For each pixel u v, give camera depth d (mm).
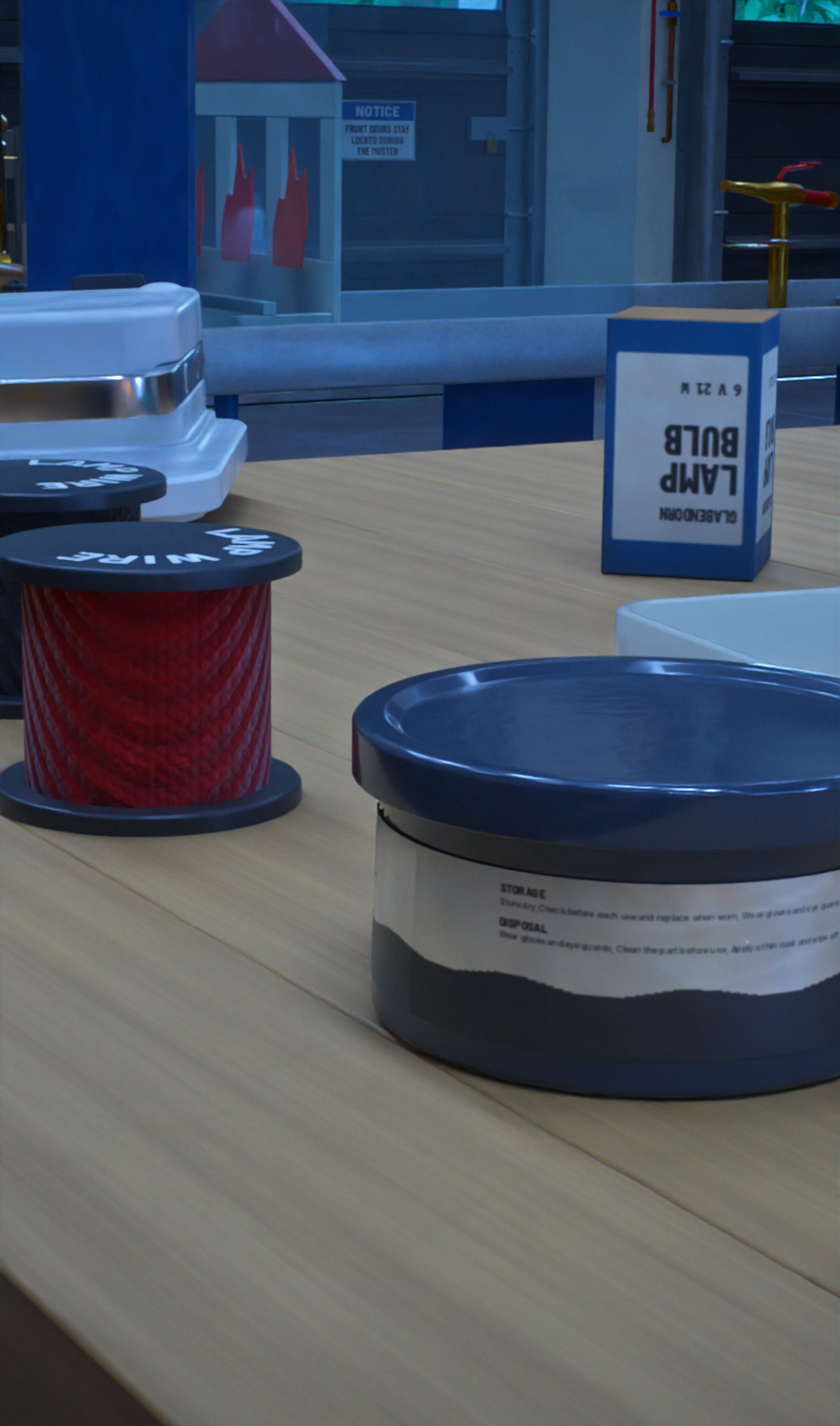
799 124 10100
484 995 371
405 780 372
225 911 451
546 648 676
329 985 413
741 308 4653
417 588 757
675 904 360
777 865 363
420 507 912
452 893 373
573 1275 311
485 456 1049
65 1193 333
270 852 487
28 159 3894
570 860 362
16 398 785
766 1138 354
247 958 426
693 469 772
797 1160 346
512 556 814
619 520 780
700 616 591
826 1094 370
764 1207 331
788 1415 278
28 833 497
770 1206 332
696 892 360
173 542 517
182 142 3471
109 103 3645
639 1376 286
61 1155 345
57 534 525
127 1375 285
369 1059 381
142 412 790
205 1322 298
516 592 753
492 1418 277
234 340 3528
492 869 367
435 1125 357
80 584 487
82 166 3738
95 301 853
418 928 380
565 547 833
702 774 368
